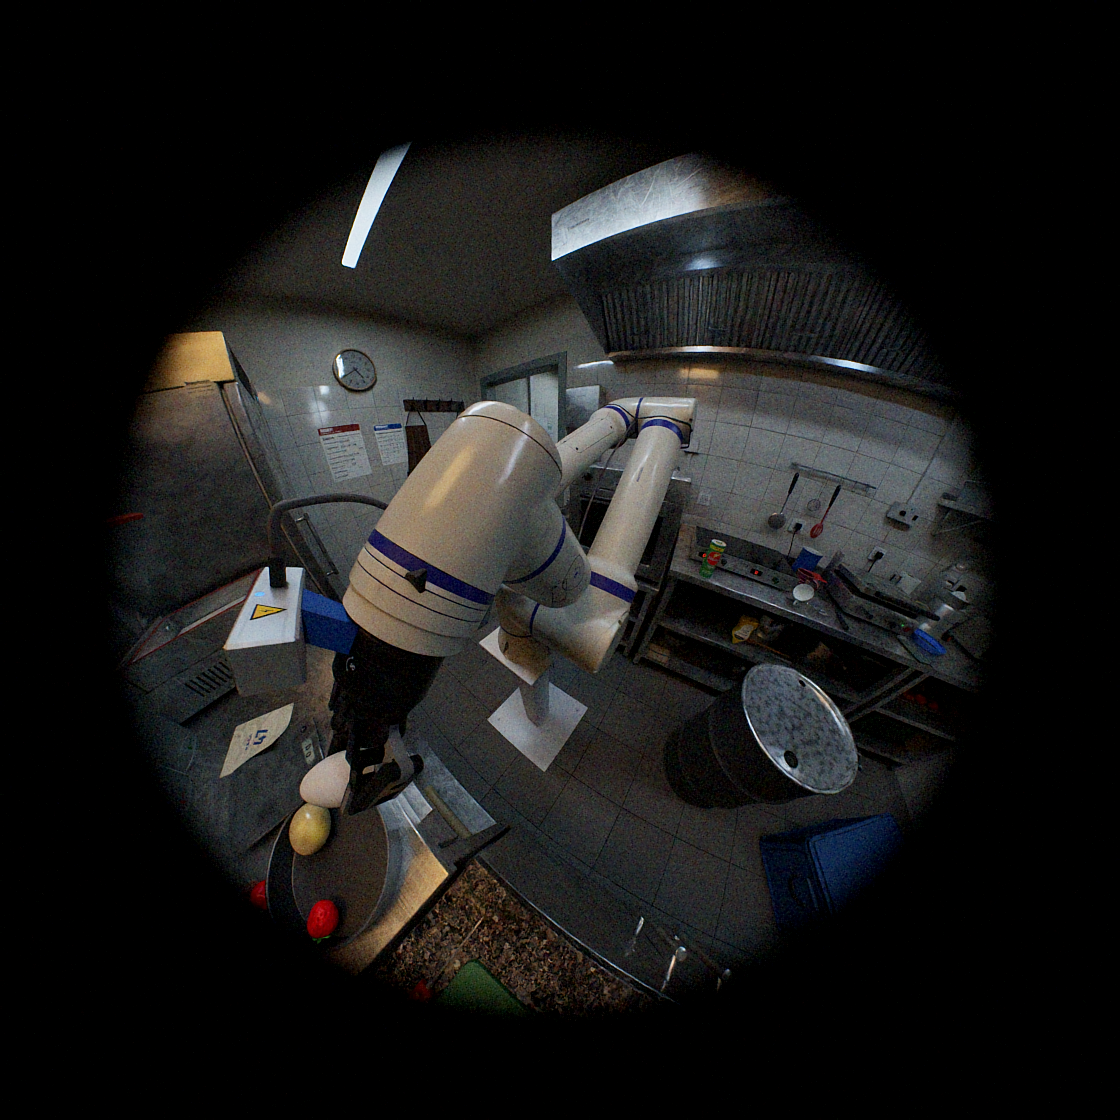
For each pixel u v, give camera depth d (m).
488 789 0.784
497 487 0.111
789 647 0.854
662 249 0.402
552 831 0.640
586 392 1.143
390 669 0.100
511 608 0.472
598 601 0.379
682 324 0.665
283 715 0.306
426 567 0.097
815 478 0.711
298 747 0.253
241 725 0.247
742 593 0.752
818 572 0.853
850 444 0.532
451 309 0.976
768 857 0.379
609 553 0.404
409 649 0.098
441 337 1.223
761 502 0.954
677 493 0.782
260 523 0.479
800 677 0.531
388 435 1.293
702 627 1.048
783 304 0.369
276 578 0.067
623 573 0.390
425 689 0.125
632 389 1.076
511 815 0.692
